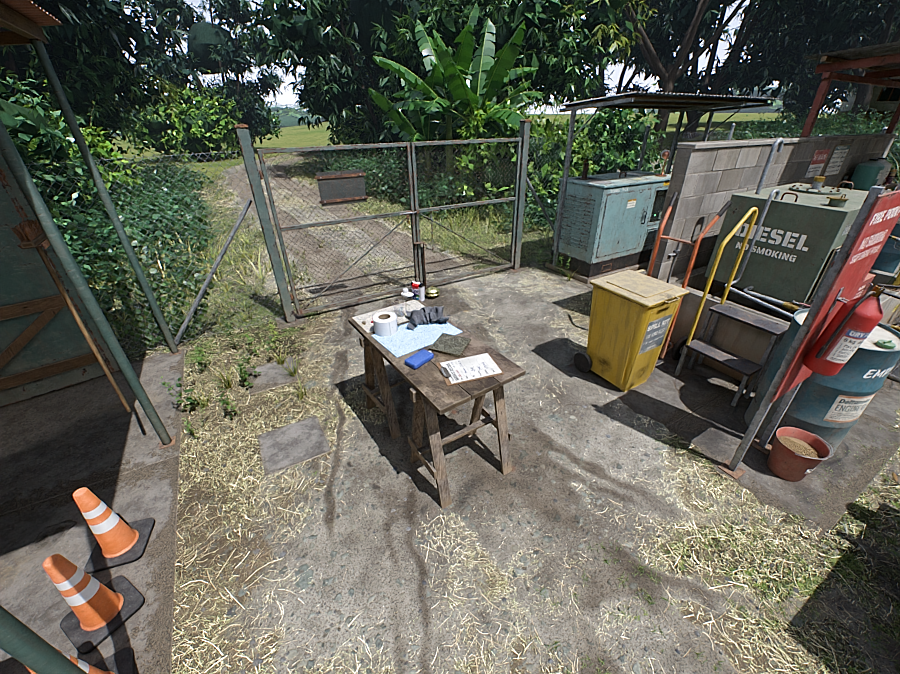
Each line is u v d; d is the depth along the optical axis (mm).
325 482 2463
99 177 2976
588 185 4866
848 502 2288
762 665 1613
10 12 2156
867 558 1998
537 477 2486
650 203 5289
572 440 2766
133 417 2997
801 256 3002
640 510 2270
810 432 2503
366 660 1647
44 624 1753
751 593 1863
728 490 2383
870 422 2884
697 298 3477
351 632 1739
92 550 2064
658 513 2251
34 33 2444
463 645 1693
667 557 2024
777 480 2436
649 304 2697
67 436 2817
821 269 2940
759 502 2298
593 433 2825
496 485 2435
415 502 2332
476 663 1636
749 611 1794
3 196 2675
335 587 1909
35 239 1907
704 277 4024
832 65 3832
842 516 2210
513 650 1676
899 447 2668
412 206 4524
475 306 4717
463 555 2046
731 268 3469
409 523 2211
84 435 2826
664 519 2217
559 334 4103
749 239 3282
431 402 1902
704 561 2003
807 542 2080
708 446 2696
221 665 1630
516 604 1837
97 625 1724
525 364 3615
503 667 1623
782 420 2593
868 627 1724
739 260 3063
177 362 3674
